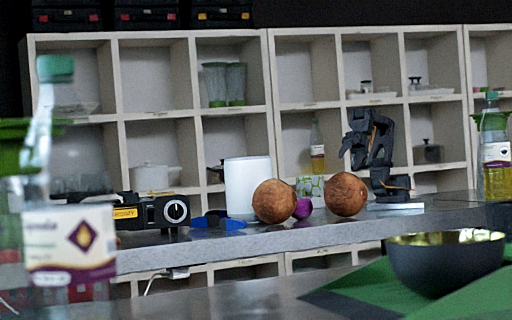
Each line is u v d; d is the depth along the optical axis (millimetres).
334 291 1154
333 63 4731
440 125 5225
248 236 2025
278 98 4549
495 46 5381
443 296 1013
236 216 2310
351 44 5089
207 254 1984
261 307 1105
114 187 4376
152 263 1932
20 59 4291
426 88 5292
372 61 5122
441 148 5024
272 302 1133
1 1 4318
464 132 5014
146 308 1162
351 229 2133
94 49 4489
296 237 2074
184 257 1962
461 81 5009
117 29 4213
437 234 1122
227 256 2003
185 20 4434
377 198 2450
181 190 4334
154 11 4286
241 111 4466
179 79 4541
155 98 4615
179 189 4330
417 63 5269
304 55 4967
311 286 1234
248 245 2024
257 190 2198
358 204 2219
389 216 2202
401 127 4890
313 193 2633
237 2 4463
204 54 4727
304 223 2192
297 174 4941
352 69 5090
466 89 5036
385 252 2785
